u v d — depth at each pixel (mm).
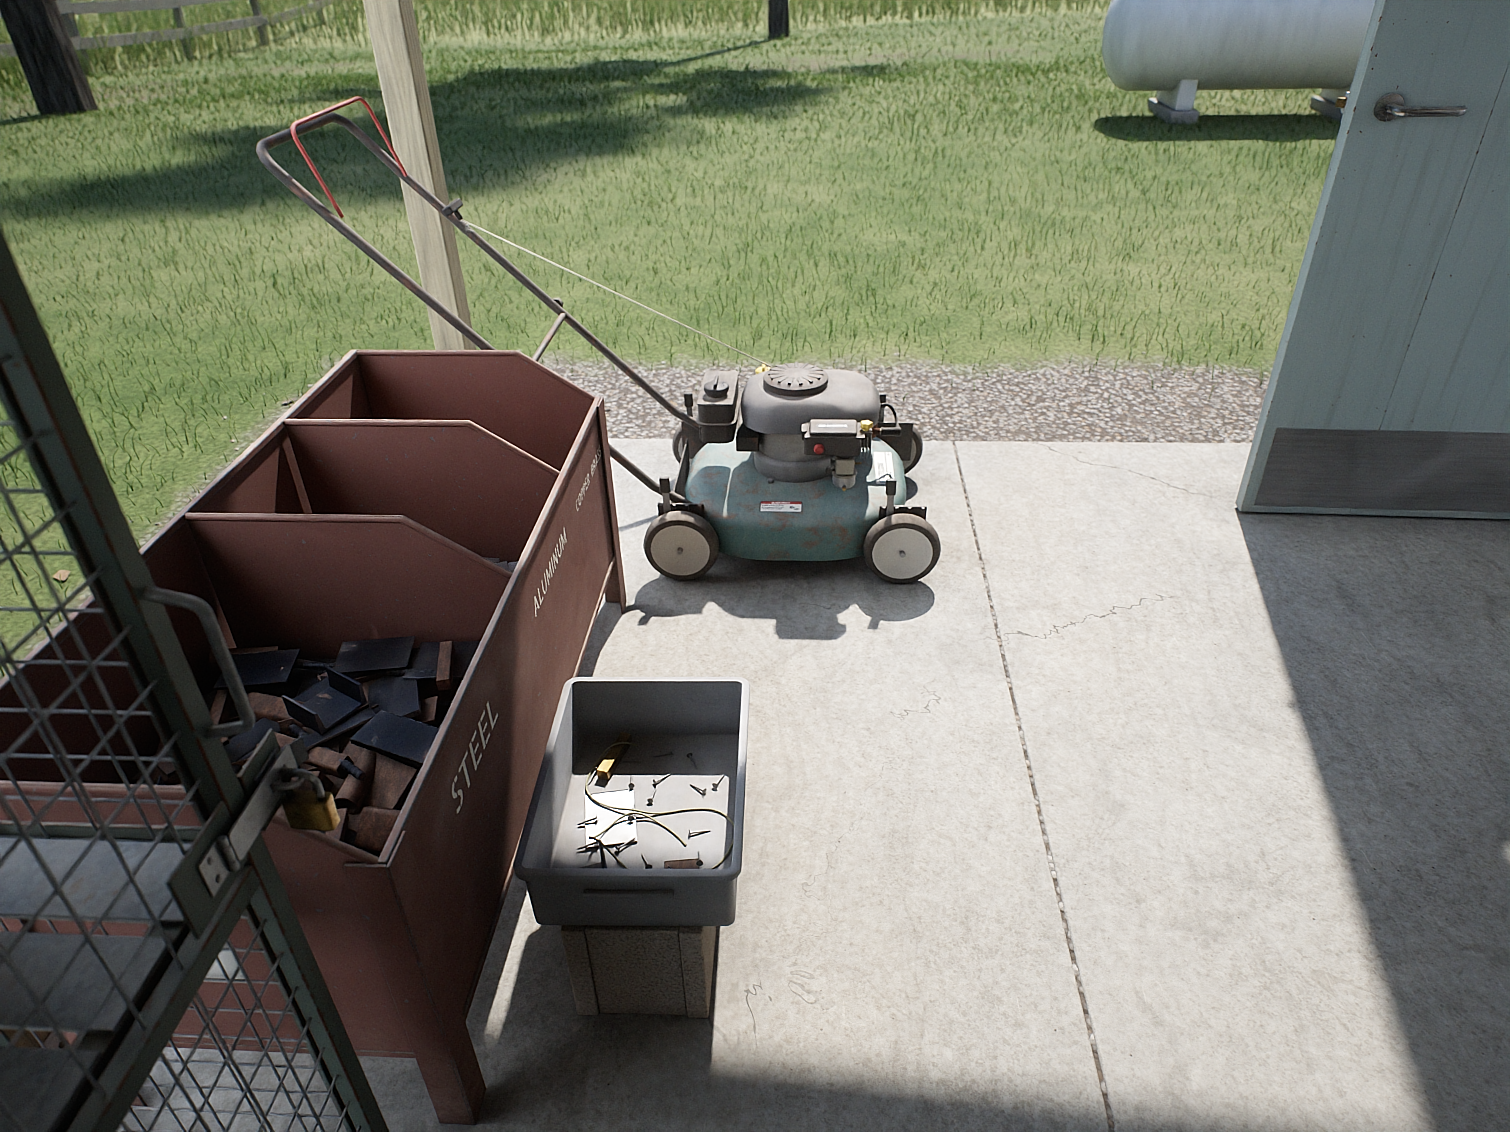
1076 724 1965
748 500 2398
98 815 704
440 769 1215
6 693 1161
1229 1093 1355
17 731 1183
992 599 2323
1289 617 2241
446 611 1555
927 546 2315
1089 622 2240
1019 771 1863
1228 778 1837
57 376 651
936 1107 1347
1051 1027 1439
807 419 2323
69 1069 727
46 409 645
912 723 1977
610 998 1450
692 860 1447
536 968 1536
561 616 1779
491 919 1416
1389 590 2320
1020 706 2012
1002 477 2809
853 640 2203
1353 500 2562
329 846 1045
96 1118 702
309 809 920
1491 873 1649
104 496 696
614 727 1669
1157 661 2122
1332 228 2208
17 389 638
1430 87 2043
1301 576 2374
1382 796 1793
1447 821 1742
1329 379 2396
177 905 787
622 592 2290
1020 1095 1359
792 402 2331
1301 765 1861
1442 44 2000
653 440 3048
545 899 1338
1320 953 1531
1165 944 1549
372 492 1824
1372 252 2228
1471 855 1680
